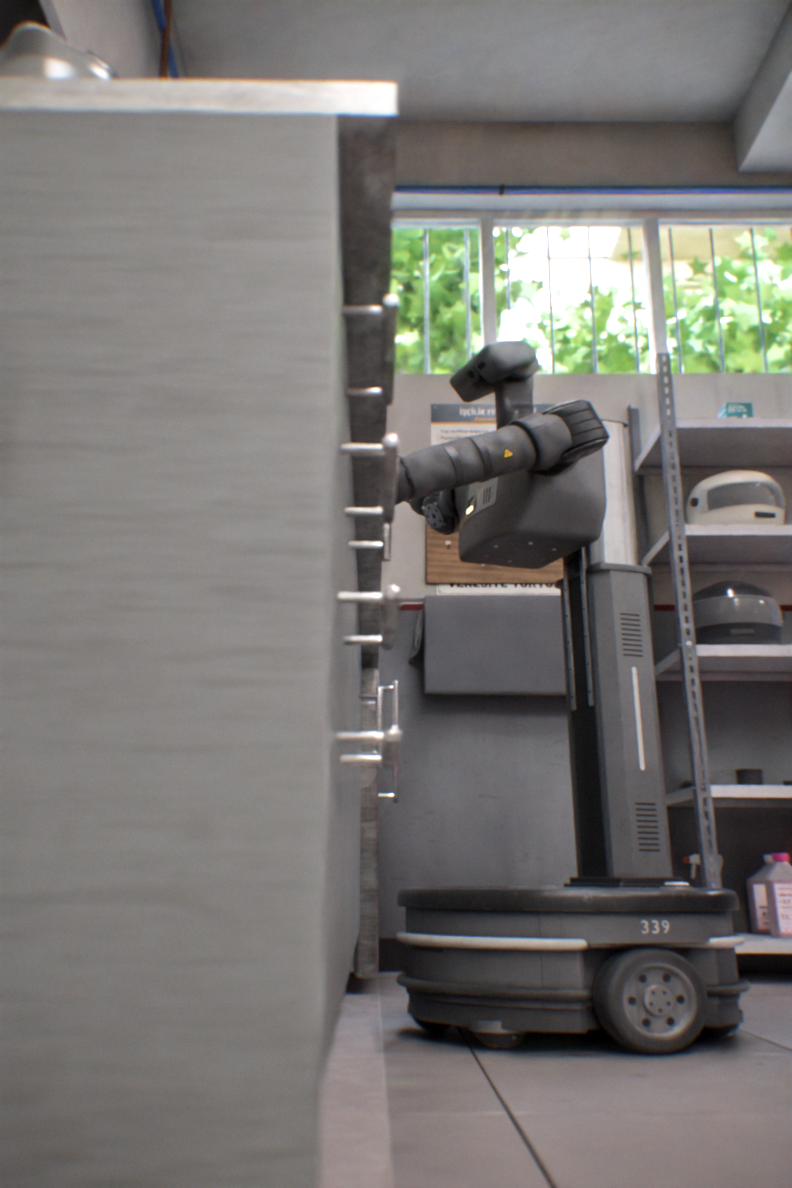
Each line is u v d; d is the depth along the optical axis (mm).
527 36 3687
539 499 1989
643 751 1974
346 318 1083
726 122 4094
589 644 2056
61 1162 585
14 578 686
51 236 764
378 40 3701
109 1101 594
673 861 3244
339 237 871
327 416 724
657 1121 1188
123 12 2872
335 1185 937
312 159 788
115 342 739
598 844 1956
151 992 611
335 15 3598
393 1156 1034
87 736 655
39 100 800
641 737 1981
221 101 802
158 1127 590
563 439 1888
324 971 637
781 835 3279
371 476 1501
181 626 677
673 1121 1189
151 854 634
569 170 4021
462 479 1866
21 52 1017
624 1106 1266
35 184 777
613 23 3636
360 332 1110
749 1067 1540
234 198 776
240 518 700
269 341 741
